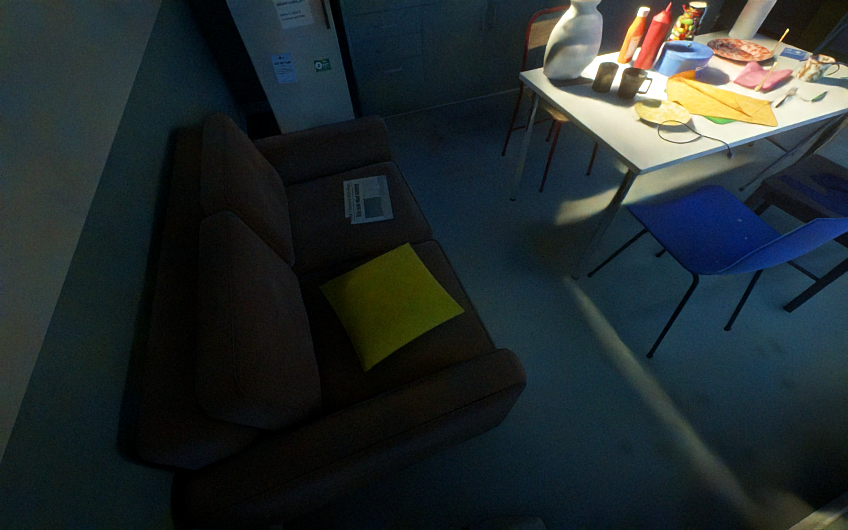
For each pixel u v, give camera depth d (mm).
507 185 2177
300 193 1503
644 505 1146
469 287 1701
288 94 2220
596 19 1287
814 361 1436
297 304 1020
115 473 600
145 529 623
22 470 464
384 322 993
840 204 1362
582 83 1452
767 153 2329
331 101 2353
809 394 1355
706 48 1442
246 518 749
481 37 2450
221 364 637
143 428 616
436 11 2217
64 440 531
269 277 881
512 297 1660
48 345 555
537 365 1449
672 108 1298
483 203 2078
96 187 786
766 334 1515
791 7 3461
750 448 1243
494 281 1721
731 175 2194
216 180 978
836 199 1380
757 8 1609
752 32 1679
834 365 1424
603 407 1340
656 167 1111
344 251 1303
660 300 1633
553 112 1843
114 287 740
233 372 638
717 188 1410
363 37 2175
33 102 685
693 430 1283
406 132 2579
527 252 1833
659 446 1253
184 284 810
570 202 2068
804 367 1422
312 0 1905
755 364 1433
